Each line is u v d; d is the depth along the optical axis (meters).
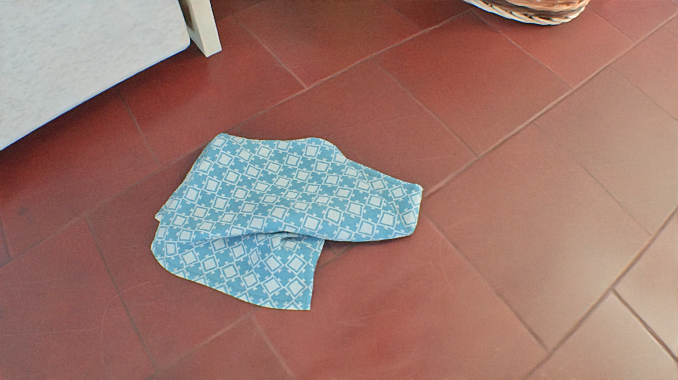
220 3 0.626
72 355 0.367
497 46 0.573
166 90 0.533
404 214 0.434
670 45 0.593
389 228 0.412
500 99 0.522
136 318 0.387
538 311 0.387
